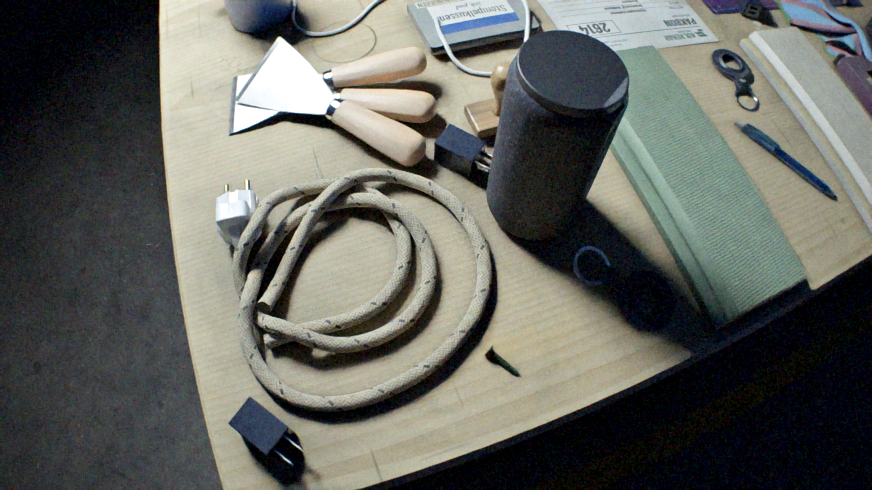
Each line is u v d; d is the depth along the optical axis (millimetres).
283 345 420
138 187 1543
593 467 1213
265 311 415
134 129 1649
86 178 1558
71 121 1672
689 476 1195
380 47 571
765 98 563
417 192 487
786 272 433
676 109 514
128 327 1339
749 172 511
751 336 1367
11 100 1736
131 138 1632
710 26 618
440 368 416
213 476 1176
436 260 457
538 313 438
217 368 409
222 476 371
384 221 473
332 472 376
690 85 563
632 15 614
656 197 478
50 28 1937
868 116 568
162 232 1474
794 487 1163
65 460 1154
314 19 593
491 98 521
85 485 1130
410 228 453
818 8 669
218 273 446
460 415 399
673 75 537
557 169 366
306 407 389
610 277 440
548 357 420
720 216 457
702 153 490
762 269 434
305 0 610
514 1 589
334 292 442
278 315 431
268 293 419
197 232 464
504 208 437
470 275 451
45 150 1613
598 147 350
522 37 581
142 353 1308
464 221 463
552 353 422
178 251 454
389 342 424
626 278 443
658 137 496
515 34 575
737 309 417
